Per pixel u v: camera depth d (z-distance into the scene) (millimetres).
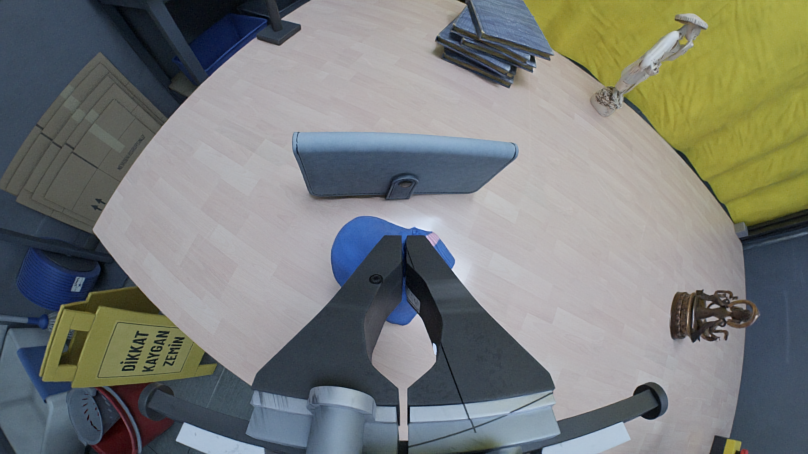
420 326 240
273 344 211
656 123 438
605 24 340
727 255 390
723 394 267
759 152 278
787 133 199
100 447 315
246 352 203
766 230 342
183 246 219
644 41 309
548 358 248
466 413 50
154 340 452
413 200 278
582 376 246
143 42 569
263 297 223
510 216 293
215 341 199
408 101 320
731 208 442
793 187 246
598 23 345
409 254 106
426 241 114
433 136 189
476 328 73
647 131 433
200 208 235
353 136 170
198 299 207
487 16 296
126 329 369
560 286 277
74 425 286
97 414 383
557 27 403
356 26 360
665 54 235
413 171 220
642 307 290
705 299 252
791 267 370
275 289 227
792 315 316
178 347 536
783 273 399
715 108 299
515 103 356
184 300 203
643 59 245
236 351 201
